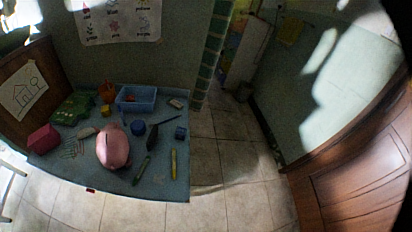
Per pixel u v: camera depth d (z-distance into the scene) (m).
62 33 0.271
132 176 0.292
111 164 0.231
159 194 0.274
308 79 0.593
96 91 0.472
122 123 0.401
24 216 0.276
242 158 0.893
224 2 0.344
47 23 0.214
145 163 0.312
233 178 0.773
